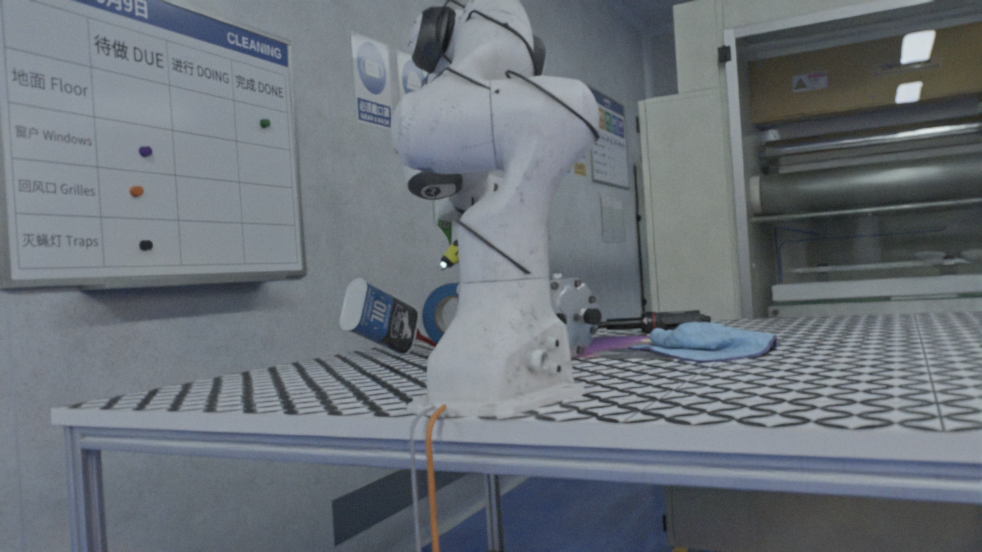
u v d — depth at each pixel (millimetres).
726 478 713
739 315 2258
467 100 935
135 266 1937
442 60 1215
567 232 4695
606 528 3061
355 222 2789
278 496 2356
